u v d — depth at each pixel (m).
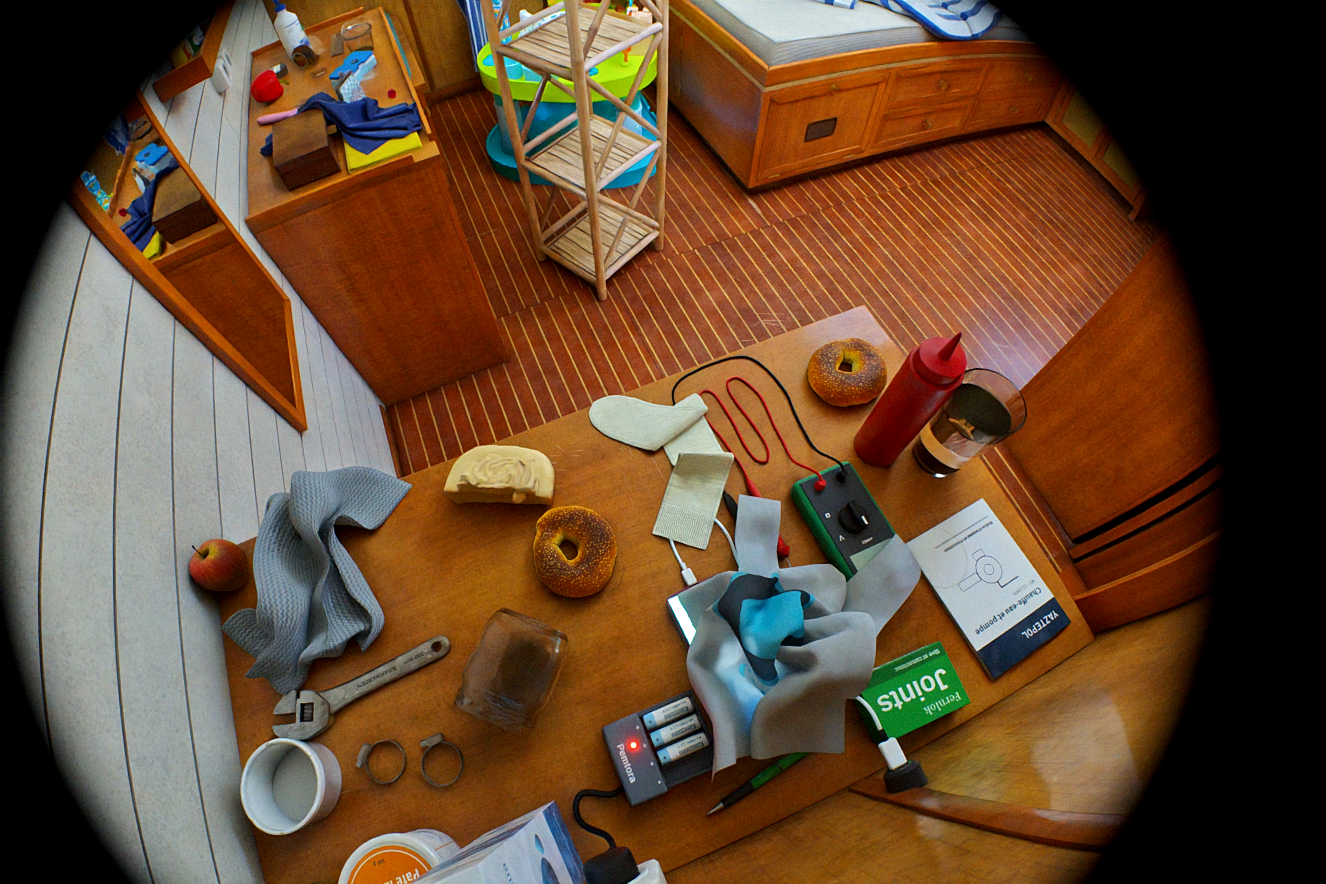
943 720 0.506
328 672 0.565
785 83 1.650
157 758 0.423
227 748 0.521
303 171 1.104
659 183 1.727
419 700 0.549
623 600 0.577
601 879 0.351
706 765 0.497
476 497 0.619
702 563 0.588
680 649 0.553
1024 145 2.185
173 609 0.524
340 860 0.488
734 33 1.698
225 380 0.805
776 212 2.043
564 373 1.795
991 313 1.793
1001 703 0.498
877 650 0.539
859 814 0.398
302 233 1.163
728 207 2.068
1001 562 0.557
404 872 0.417
